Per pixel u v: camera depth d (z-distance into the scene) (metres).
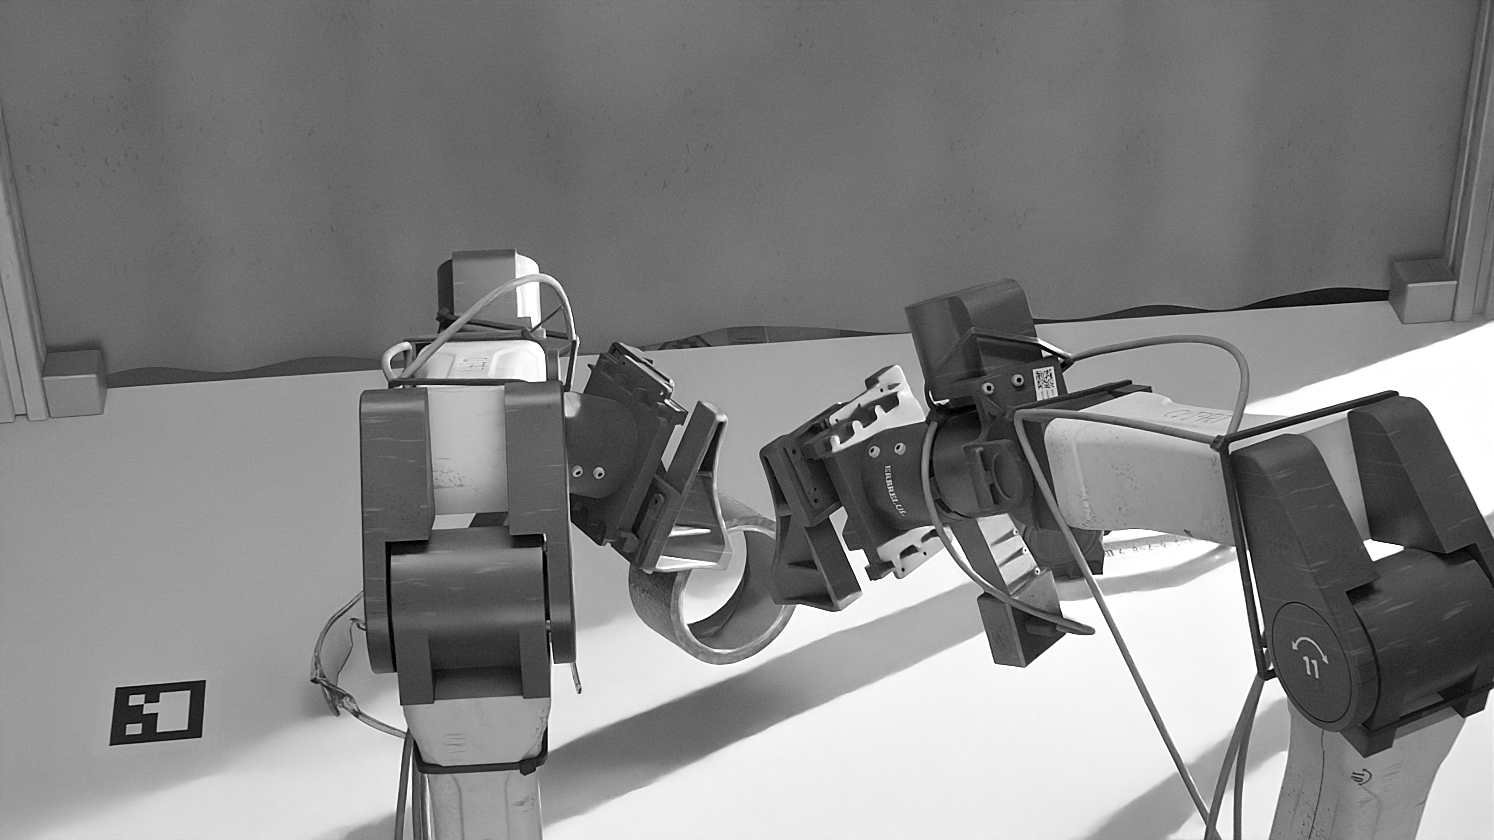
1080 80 2.011
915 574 1.863
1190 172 2.073
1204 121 2.047
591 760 1.712
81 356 2.040
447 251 2.059
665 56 1.974
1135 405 1.343
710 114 2.014
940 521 1.499
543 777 1.700
